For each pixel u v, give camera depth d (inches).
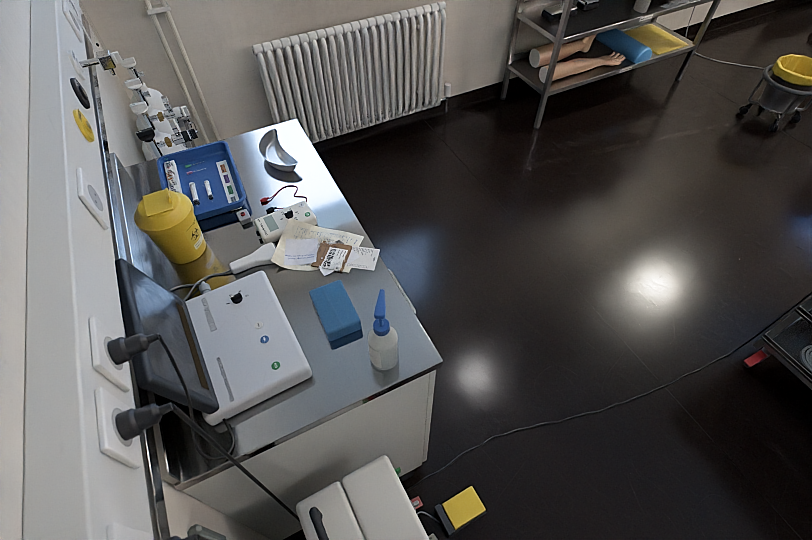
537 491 64.57
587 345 78.63
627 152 110.51
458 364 76.70
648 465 66.54
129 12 75.15
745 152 110.03
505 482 65.34
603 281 86.94
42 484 18.10
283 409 35.99
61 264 25.00
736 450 67.70
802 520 62.00
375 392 36.81
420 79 104.56
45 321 22.76
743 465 66.40
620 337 79.53
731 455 67.27
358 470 40.63
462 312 83.01
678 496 63.98
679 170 106.27
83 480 18.19
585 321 81.57
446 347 78.68
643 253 91.06
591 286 86.25
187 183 52.29
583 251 91.55
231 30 84.02
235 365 36.43
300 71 90.43
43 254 25.46
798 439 68.57
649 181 104.06
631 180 104.33
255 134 58.04
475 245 92.83
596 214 97.83
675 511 62.83
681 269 88.50
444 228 95.80
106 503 18.91
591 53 119.61
